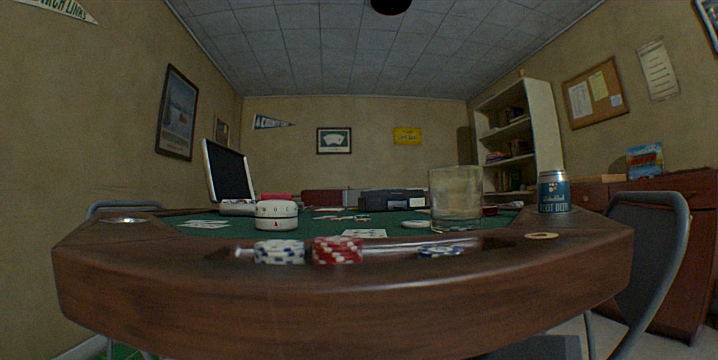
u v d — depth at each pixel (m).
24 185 0.465
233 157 0.915
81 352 0.566
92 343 0.660
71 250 0.114
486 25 1.773
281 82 2.980
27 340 0.297
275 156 3.298
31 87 0.462
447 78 2.869
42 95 0.532
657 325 0.482
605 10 1.046
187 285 0.114
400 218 0.606
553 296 0.126
